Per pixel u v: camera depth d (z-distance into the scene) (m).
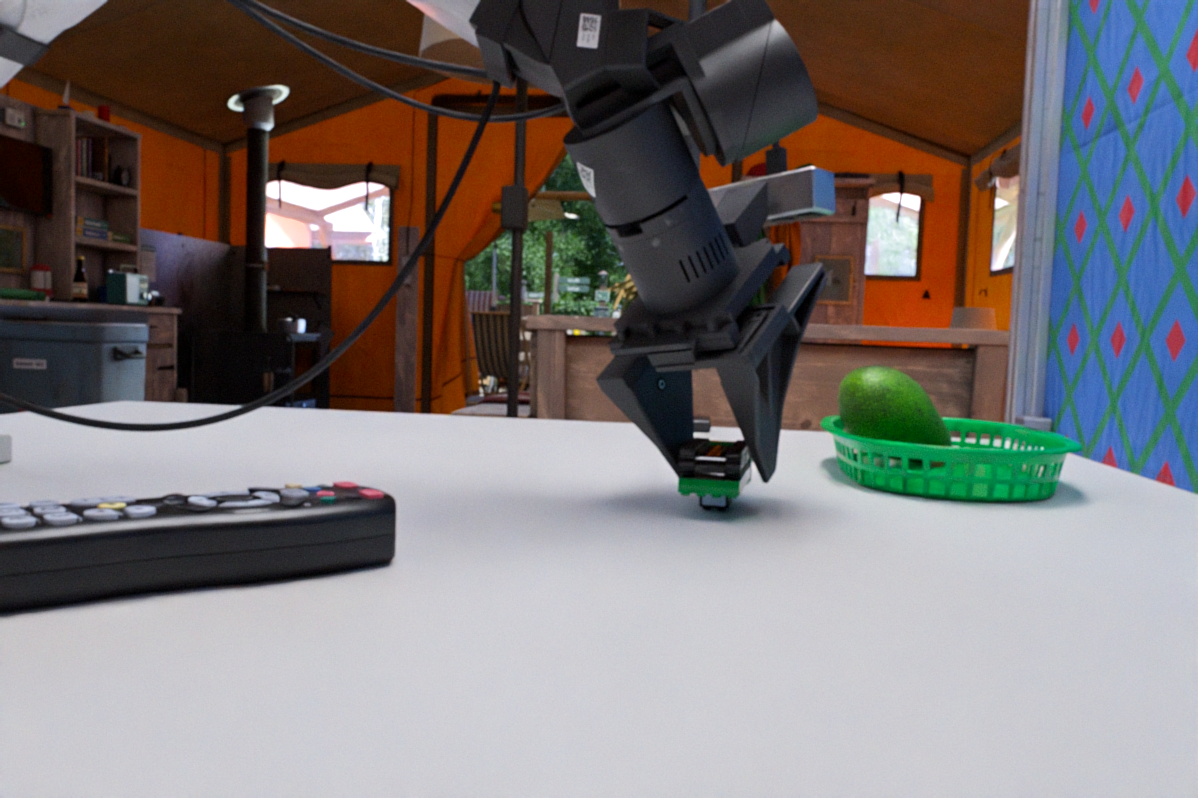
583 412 2.172
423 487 0.603
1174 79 0.751
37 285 4.869
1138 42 0.818
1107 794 0.220
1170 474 0.731
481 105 6.885
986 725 0.257
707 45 0.506
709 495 0.553
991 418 2.044
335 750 0.228
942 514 0.573
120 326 3.884
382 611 0.340
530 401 2.180
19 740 0.228
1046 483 0.691
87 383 3.780
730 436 0.976
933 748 0.241
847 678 0.289
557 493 0.599
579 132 0.522
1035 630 0.345
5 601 0.318
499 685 0.273
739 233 0.580
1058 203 0.990
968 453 0.612
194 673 0.274
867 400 0.767
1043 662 0.310
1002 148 5.826
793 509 0.572
